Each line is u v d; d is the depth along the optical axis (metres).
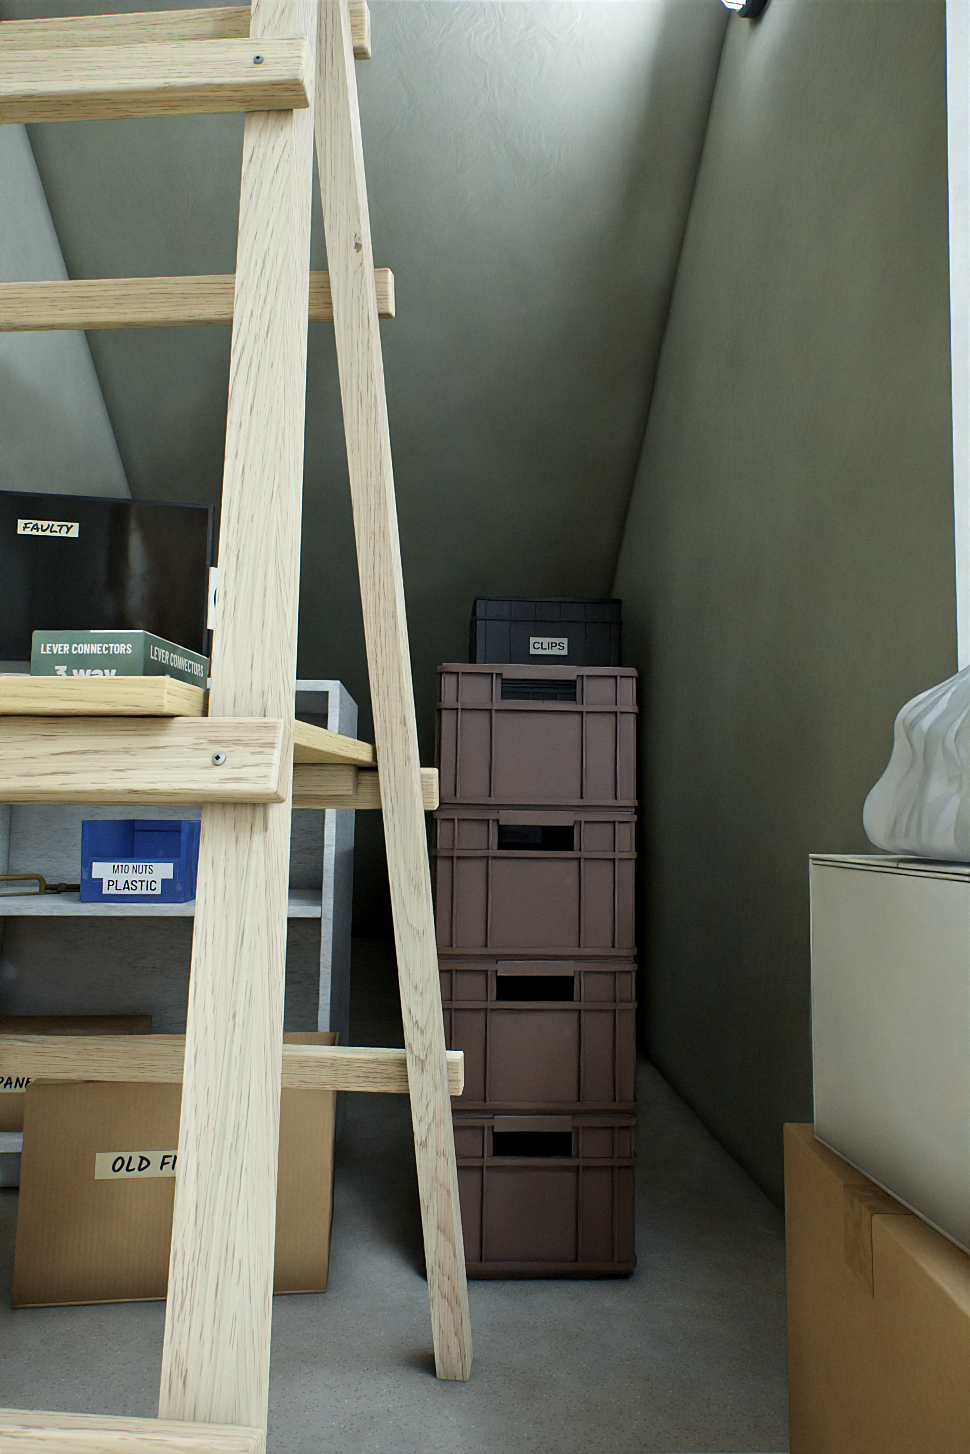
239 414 0.574
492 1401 0.975
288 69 0.630
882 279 1.173
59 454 2.170
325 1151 1.199
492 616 2.324
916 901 0.623
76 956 1.853
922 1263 0.553
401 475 2.632
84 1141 1.168
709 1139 1.772
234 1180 0.438
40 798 0.501
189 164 2.034
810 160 1.417
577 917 1.263
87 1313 1.135
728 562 1.767
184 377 2.402
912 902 0.628
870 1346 0.621
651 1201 1.482
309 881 1.887
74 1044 1.051
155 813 1.883
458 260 2.192
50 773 0.487
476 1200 1.226
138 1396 0.977
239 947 0.471
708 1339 1.097
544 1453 0.898
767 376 1.578
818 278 1.374
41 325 0.940
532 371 2.403
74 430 2.256
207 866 0.486
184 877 1.557
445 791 1.268
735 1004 1.677
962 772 0.611
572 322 2.308
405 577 2.913
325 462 2.597
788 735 1.448
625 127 1.994
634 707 1.290
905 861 0.667
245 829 0.491
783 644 1.477
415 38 1.872
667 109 1.970
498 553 2.847
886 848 0.669
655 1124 1.852
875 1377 0.613
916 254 1.091
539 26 1.860
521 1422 0.943
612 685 1.293
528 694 2.328
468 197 2.091
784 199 1.521
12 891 1.742
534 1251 1.224
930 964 0.606
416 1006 0.953
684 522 2.093
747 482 1.668
